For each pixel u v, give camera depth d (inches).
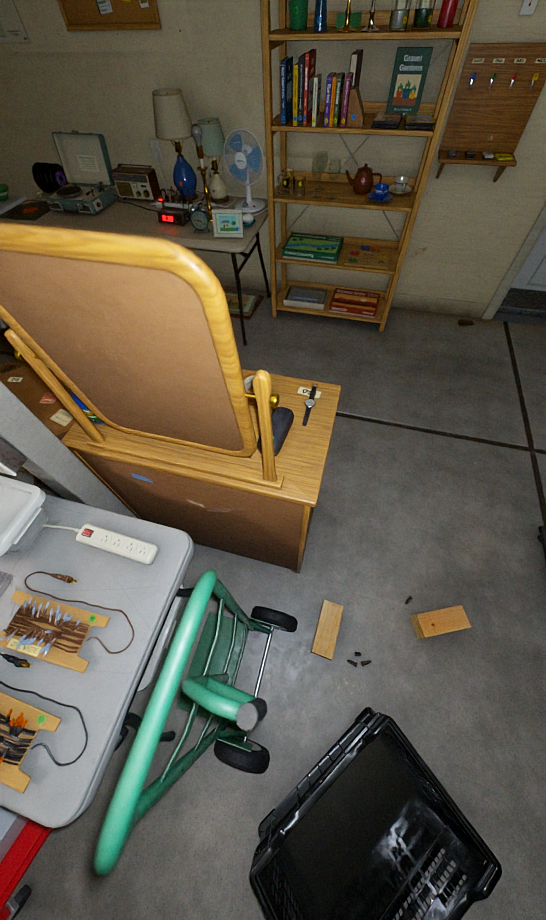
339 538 65.02
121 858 42.06
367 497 69.91
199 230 78.33
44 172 92.20
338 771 38.80
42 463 34.16
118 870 41.49
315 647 51.66
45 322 22.42
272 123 69.94
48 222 85.22
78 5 72.24
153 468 36.98
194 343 20.27
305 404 40.73
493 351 95.18
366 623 56.43
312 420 39.60
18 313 22.33
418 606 57.72
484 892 32.49
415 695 50.67
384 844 41.54
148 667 48.43
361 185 78.24
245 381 41.43
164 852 42.25
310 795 37.87
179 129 77.58
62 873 41.48
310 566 62.11
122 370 25.22
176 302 17.73
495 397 85.06
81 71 81.44
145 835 43.13
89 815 44.31
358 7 63.03
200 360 21.60
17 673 29.43
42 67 82.80
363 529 65.94
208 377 23.04
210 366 21.88
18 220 86.48
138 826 43.61
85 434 39.32
